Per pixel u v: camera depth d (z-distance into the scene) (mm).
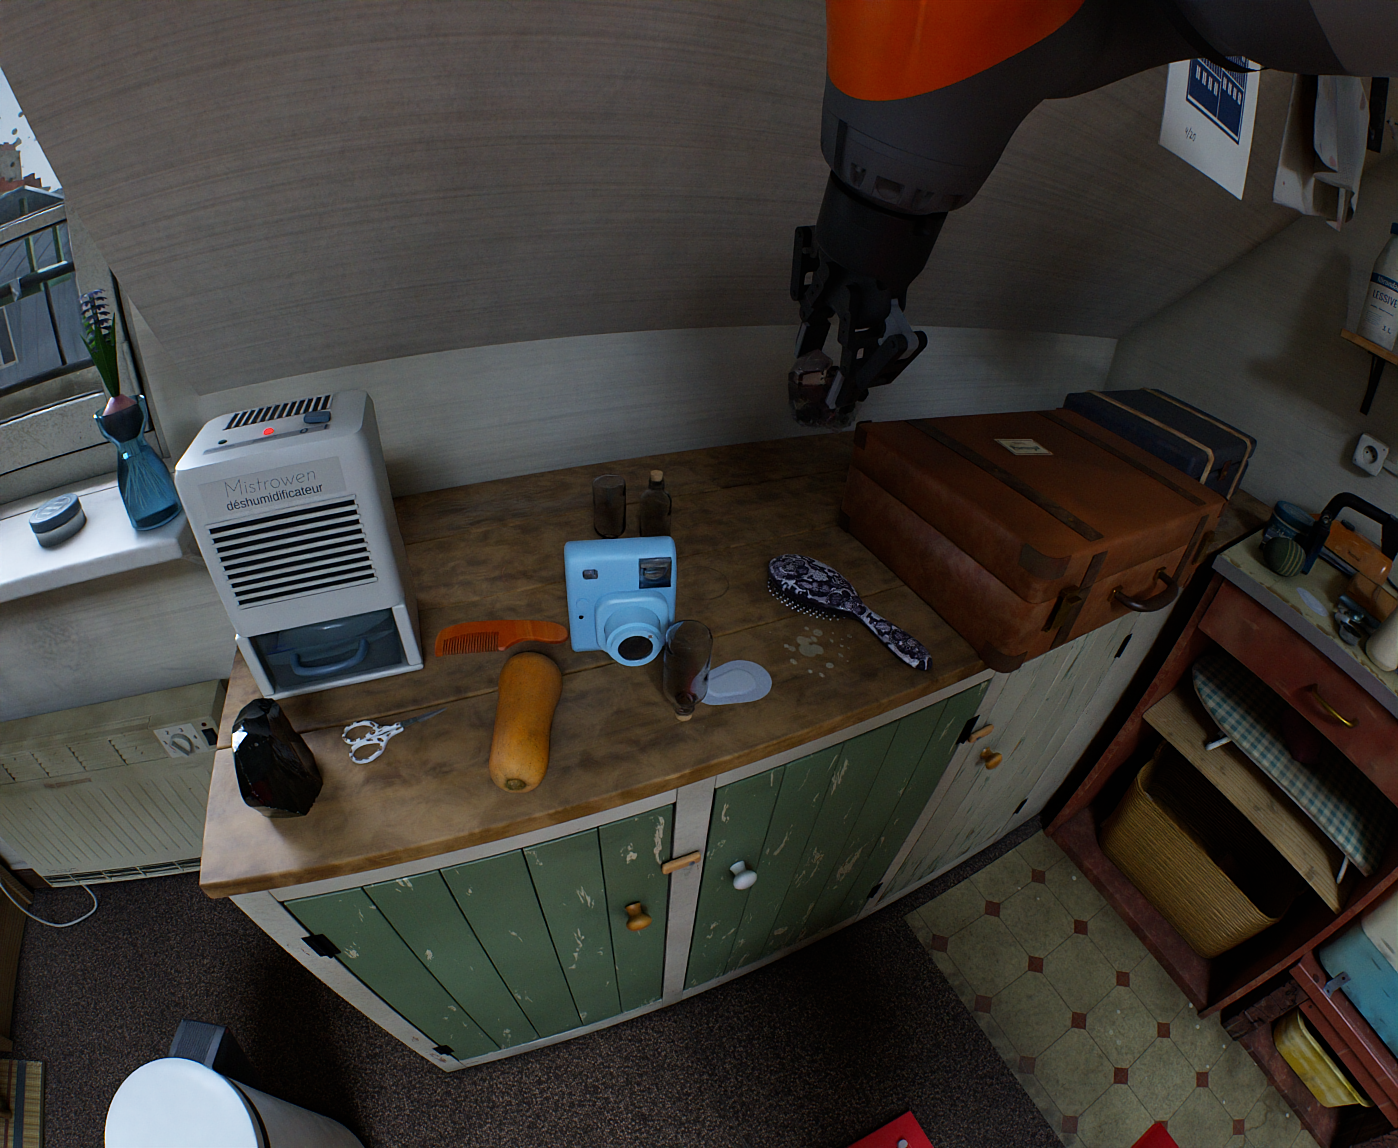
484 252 629
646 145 540
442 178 505
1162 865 1038
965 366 1197
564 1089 850
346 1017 897
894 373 389
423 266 617
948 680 616
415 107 415
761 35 430
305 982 936
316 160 426
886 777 743
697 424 1024
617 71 442
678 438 1025
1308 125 295
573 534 802
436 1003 648
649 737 533
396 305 664
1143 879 1092
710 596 706
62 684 748
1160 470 749
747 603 698
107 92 255
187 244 442
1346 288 755
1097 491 663
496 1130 769
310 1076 780
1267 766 797
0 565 491
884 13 194
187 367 606
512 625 638
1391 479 756
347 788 458
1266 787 845
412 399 808
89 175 310
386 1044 869
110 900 947
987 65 197
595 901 623
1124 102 533
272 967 944
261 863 386
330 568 478
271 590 463
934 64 204
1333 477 896
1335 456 882
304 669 493
